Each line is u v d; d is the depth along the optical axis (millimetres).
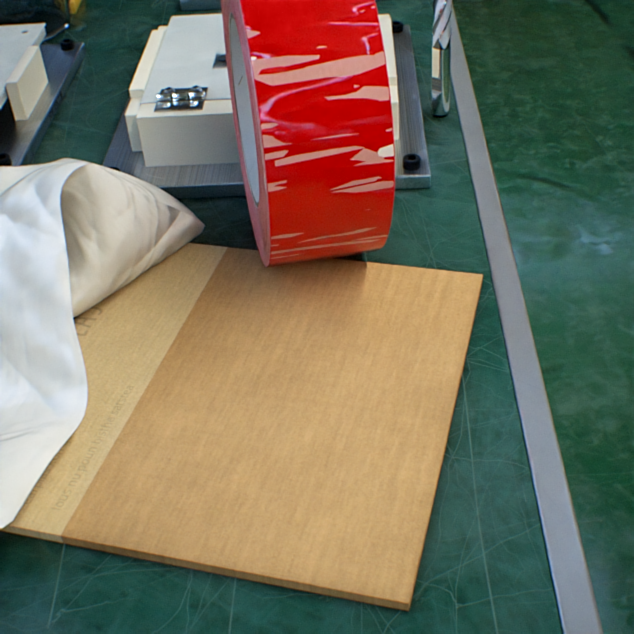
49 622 293
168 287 418
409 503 315
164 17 677
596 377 1514
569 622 281
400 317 391
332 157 347
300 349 380
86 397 349
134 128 498
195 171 487
